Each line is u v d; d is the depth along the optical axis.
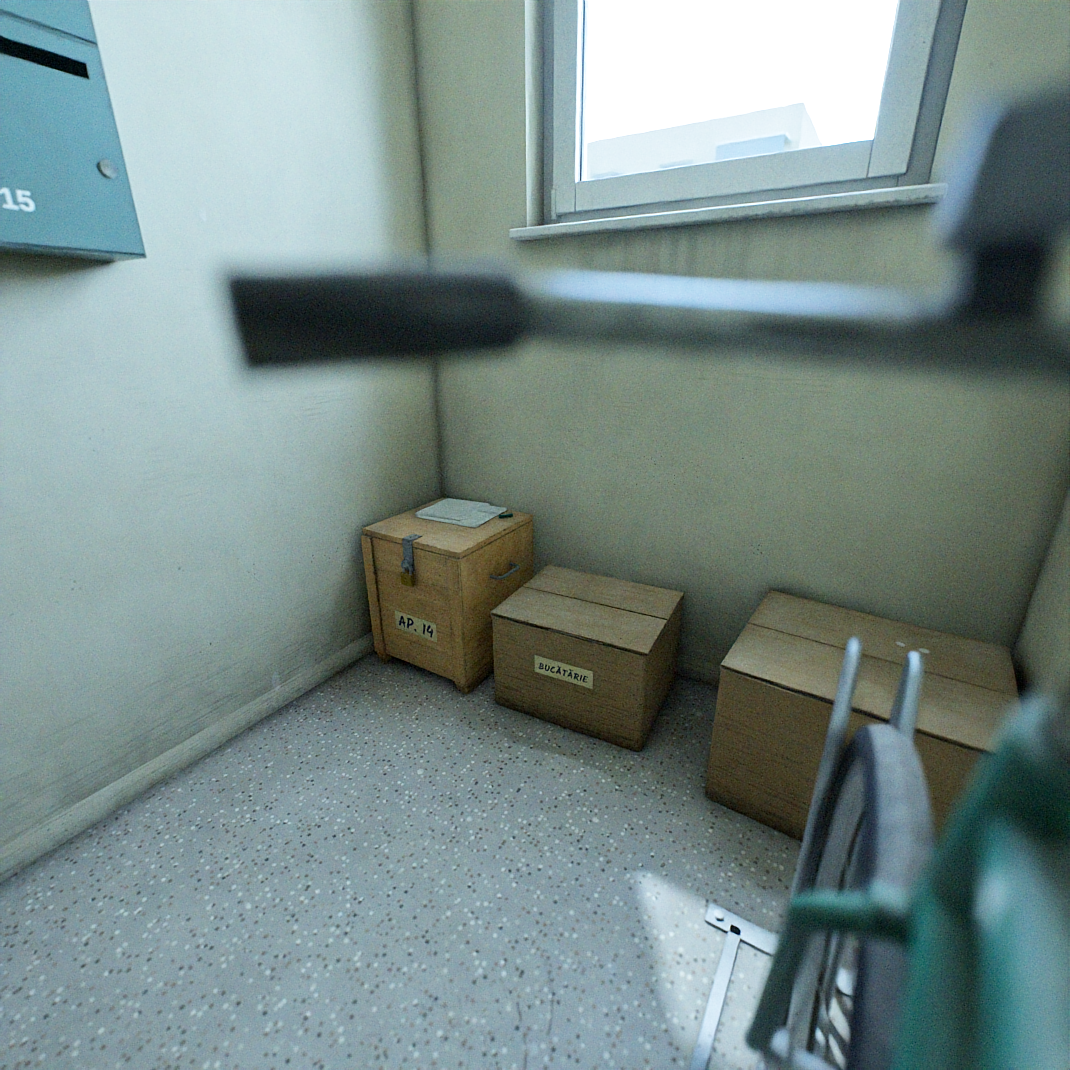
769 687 1.063
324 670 1.636
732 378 1.334
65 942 0.949
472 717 1.486
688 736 1.414
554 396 1.602
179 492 1.198
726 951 0.924
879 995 0.313
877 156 1.121
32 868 1.078
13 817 1.050
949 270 1.069
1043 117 0.123
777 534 1.390
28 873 1.069
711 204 1.320
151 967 0.911
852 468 1.258
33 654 1.031
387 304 0.166
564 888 1.035
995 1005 0.161
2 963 0.918
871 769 0.458
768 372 1.289
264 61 1.186
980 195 0.132
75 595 1.070
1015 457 1.102
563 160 1.448
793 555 1.385
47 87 0.831
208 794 1.247
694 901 1.011
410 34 1.488
